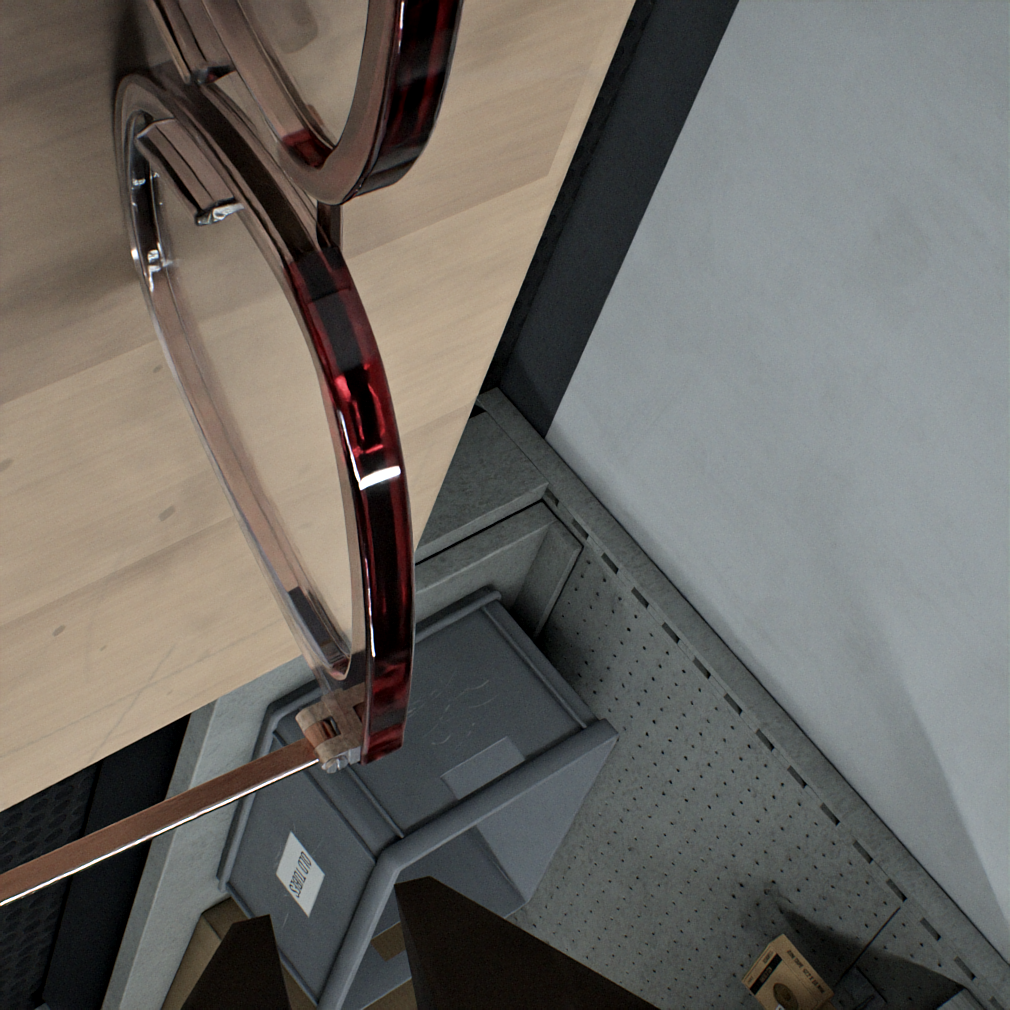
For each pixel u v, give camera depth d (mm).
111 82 209
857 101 2129
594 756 2632
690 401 2465
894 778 2458
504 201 272
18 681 285
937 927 2441
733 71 2230
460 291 282
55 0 196
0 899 217
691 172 2328
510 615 2649
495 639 2624
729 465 2459
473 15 238
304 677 2524
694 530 2544
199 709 2461
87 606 282
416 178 256
